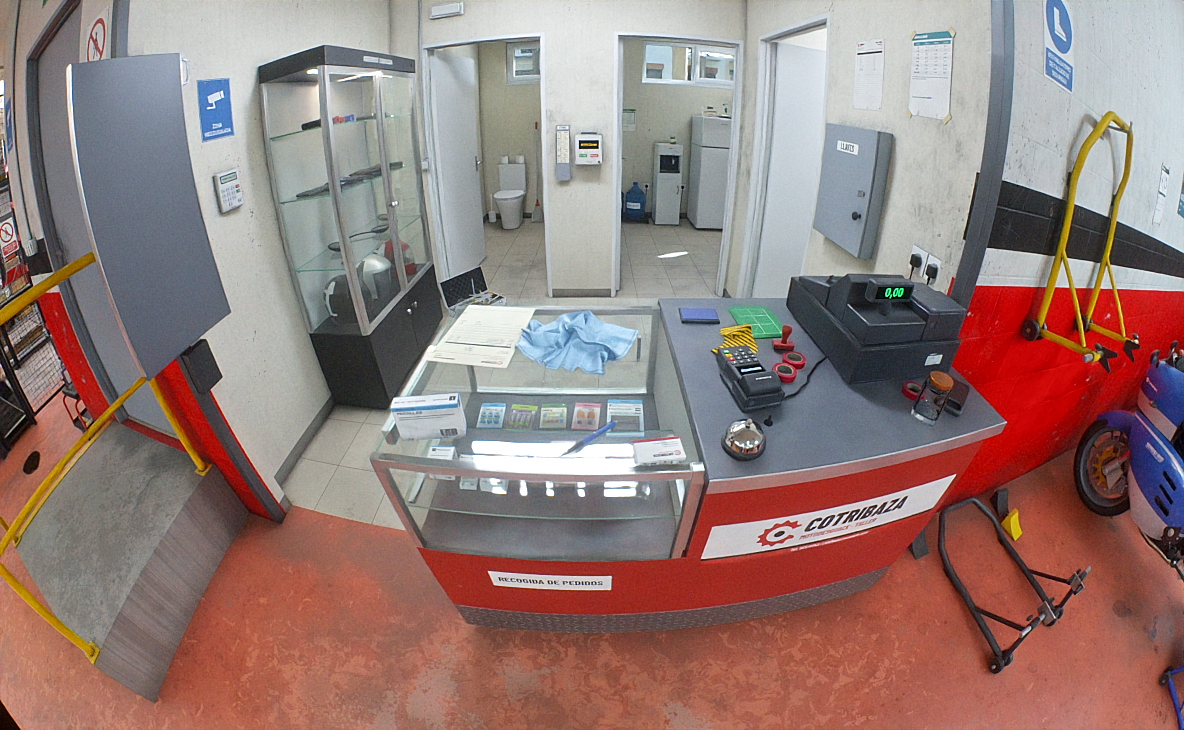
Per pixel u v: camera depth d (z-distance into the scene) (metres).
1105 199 0.680
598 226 3.165
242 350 1.350
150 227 0.729
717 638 1.048
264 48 1.265
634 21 2.496
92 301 0.891
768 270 2.972
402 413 0.665
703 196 4.985
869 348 0.784
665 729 0.765
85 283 0.849
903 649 0.833
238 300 1.335
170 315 0.822
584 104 2.762
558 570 0.819
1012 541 1.042
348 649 0.895
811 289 1.034
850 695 0.745
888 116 1.207
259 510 1.275
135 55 0.536
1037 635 0.586
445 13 2.378
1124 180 0.595
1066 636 0.484
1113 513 0.740
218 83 1.044
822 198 1.659
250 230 1.399
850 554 0.875
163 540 0.749
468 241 3.773
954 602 0.919
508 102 5.014
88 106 0.402
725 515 0.729
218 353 1.198
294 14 1.398
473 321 1.113
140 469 0.961
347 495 1.529
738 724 0.749
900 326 0.776
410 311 2.317
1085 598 0.562
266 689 0.630
